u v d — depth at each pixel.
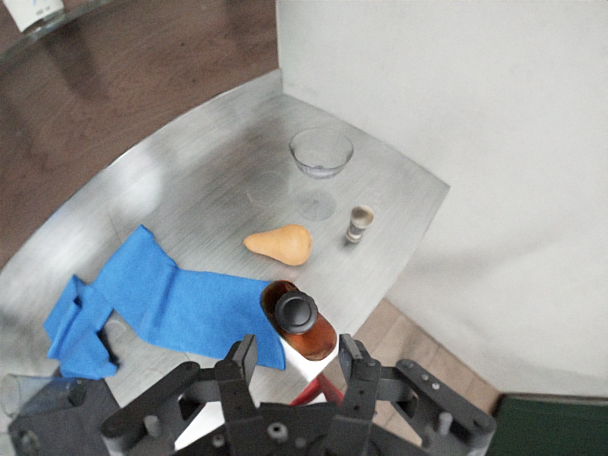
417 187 0.483
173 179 0.497
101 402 0.236
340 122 0.604
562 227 0.303
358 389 0.071
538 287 0.420
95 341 0.281
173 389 0.070
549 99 0.214
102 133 0.357
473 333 0.779
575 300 0.325
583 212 0.248
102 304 0.325
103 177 0.413
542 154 0.277
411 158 0.547
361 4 0.343
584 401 0.327
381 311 1.176
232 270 0.384
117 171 0.437
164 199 0.466
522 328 0.532
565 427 0.325
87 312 0.316
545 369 0.500
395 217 0.440
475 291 0.642
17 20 0.086
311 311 0.151
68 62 0.218
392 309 1.179
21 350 0.248
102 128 0.351
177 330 0.321
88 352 0.263
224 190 0.476
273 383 0.289
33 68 0.172
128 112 0.379
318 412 0.065
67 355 0.258
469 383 0.909
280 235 0.352
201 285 0.364
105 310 0.316
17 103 0.179
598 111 0.150
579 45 0.124
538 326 0.468
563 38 0.137
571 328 0.356
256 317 0.339
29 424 0.165
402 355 1.041
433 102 0.402
